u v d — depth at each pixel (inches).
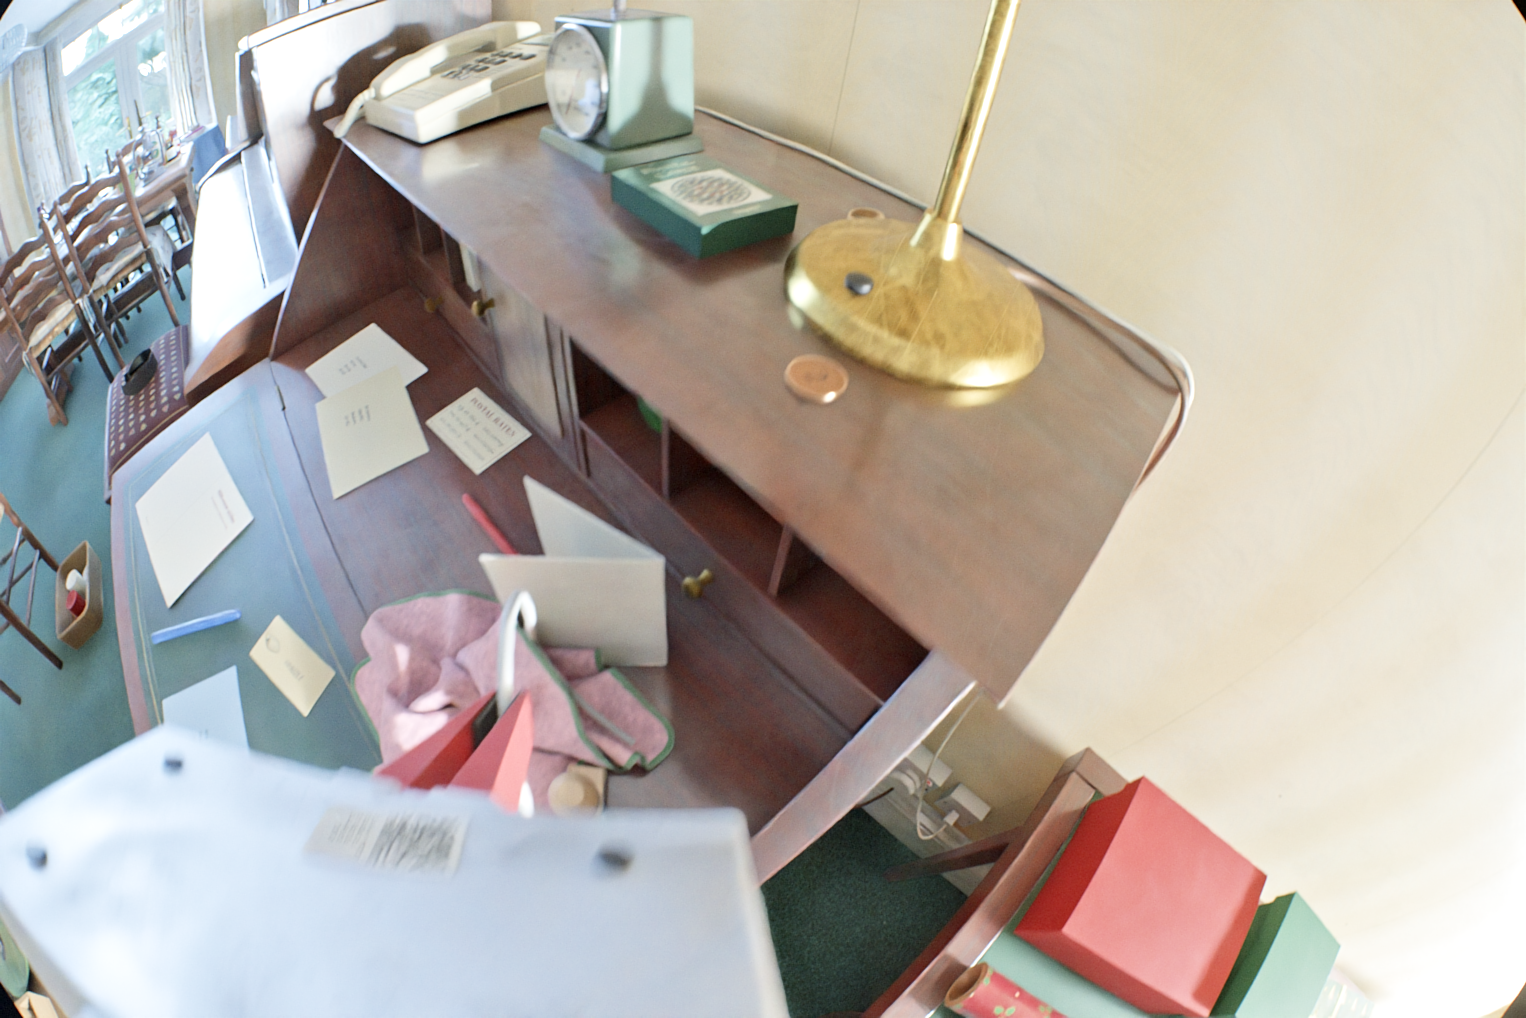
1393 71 3.86
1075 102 10.90
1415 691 9.05
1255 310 10.32
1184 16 7.36
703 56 17.82
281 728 13.88
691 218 10.91
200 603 15.52
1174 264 11.47
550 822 3.51
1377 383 8.24
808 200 13.72
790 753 16.47
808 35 14.71
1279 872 15.53
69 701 28.97
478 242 11.21
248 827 2.42
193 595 15.61
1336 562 10.89
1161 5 7.58
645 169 12.36
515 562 12.81
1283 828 14.93
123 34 44.78
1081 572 7.74
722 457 8.21
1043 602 7.37
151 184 48.52
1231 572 14.02
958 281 10.03
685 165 12.69
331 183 20.69
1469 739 6.88
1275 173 8.10
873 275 10.16
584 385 17.89
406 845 2.86
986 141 13.34
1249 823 16.42
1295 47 5.71
